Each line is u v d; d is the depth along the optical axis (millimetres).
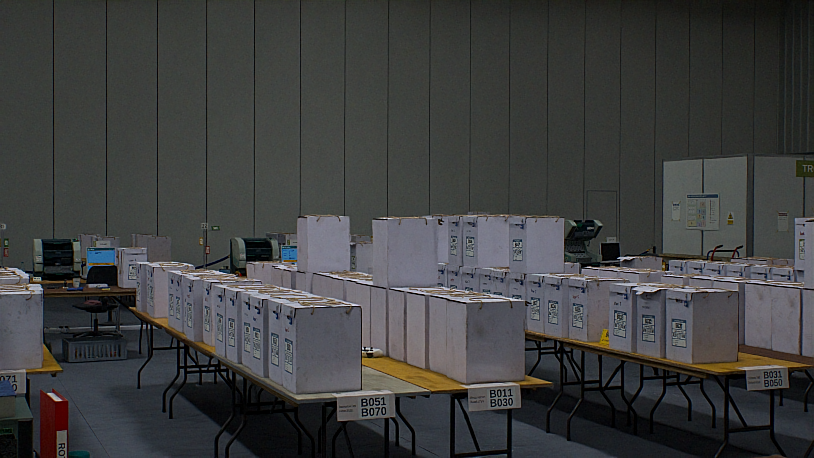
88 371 10870
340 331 5395
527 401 9269
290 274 8510
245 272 14537
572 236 16560
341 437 7780
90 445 7486
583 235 16528
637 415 8657
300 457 7150
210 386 9985
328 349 5373
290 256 14915
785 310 6949
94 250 13932
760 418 8553
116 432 7923
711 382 10331
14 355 6084
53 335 13921
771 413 6427
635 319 6915
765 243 16994
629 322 6925
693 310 6398
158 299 8958
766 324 7144
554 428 8130
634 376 10685
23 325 6099
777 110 30989
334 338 5384
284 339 5501
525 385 5641
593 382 8090
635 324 6916
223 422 8308
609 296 7130
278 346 5625
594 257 16644
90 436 7780
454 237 9349
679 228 18429
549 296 7847
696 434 7933
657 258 11109
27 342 6109
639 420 8452
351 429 8064
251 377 5950
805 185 17277
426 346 6168
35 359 6127
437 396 9499
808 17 29843
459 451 7345
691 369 6322
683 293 6465
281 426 8164
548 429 7949
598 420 8445
